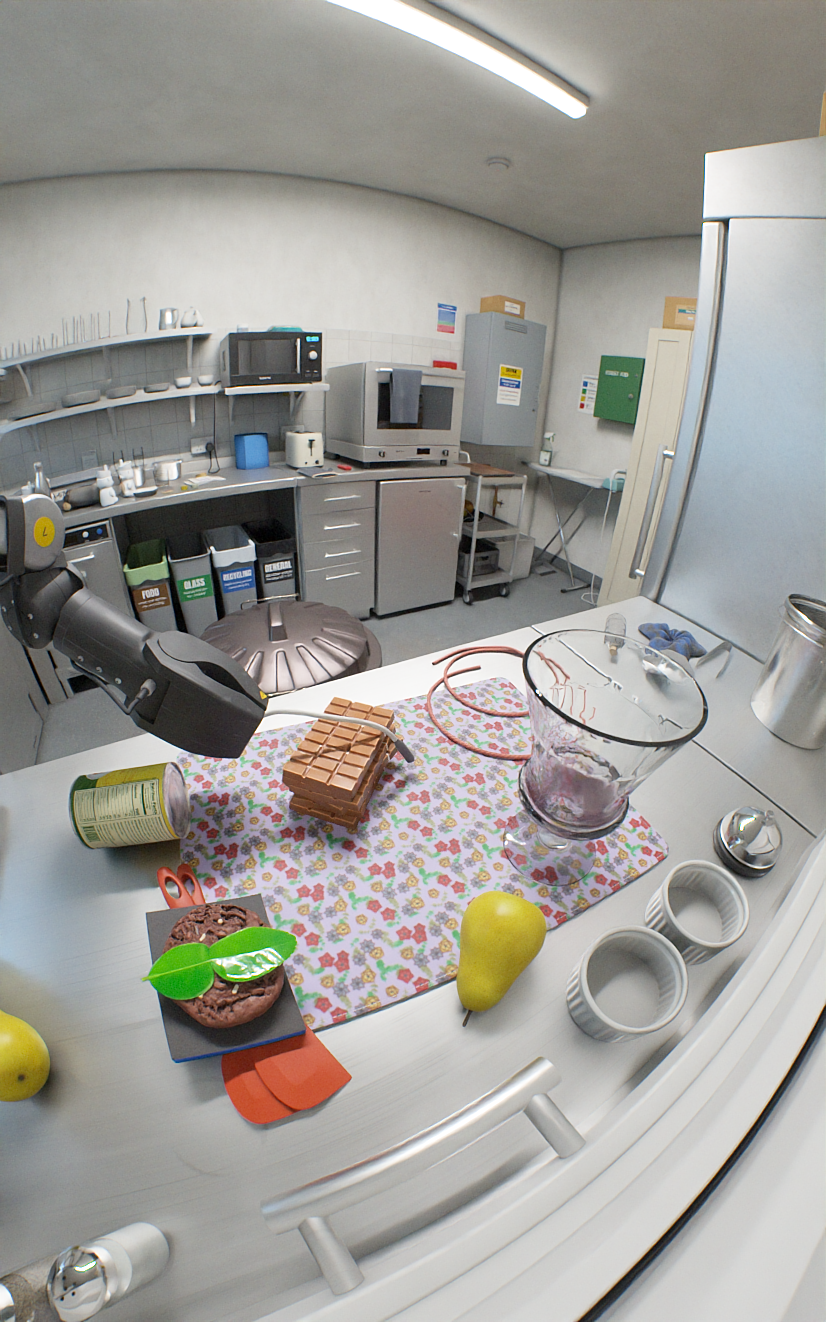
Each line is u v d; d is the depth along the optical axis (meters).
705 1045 0.176
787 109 0.480
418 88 0.816
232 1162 0.164
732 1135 0.089
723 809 0.445
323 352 2.233
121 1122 0.166
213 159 1.188
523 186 1.581
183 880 0.343
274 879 0.362
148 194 1.222
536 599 3.089
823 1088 0.074
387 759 0.465
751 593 0.740
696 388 0.700
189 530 2.394
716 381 0.657
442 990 0.292
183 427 2.071
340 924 0.332
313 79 0.737
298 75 0.705
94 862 0.346
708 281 0.569
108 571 1.707
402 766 0.492
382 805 0.444
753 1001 0.193
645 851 0.399
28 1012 0.209
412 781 0.474
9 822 0.358
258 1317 0.072
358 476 2.129
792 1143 0.062
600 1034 0.244
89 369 1.622
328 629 1.081
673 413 1.989
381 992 0.286
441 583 2.774
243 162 1.275
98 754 0.466
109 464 1.947
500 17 0.458
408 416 2.046
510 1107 0.166
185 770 0.459
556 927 0.338
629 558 2.565
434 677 0.647
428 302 2.337
